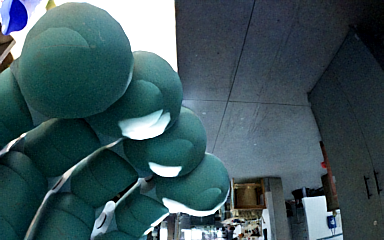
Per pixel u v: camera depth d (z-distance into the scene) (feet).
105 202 0.216
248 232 15.167
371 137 2.885
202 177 0.177
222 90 5.692
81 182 0.195
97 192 0.198
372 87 2.827
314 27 3.629
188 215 25.926
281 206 12.329
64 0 1.206
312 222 14.386
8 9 0.871
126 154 0.192
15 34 1.379
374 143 2.785
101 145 0.177
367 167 2.927
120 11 1.339
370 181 2.774
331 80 4.232
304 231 21.945
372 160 2.801
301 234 22.530
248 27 3.870
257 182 14.276
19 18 1.031
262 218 12.433
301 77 5.007
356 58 3.230
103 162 0.197
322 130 4.636
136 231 0.217
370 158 2.856
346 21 3.267
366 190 2.846
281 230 11.432
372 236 2.298
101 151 0.203
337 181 3.861
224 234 25.191
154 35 1.539
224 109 6.510
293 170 12.042
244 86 5.494
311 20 3.495
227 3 3.437
